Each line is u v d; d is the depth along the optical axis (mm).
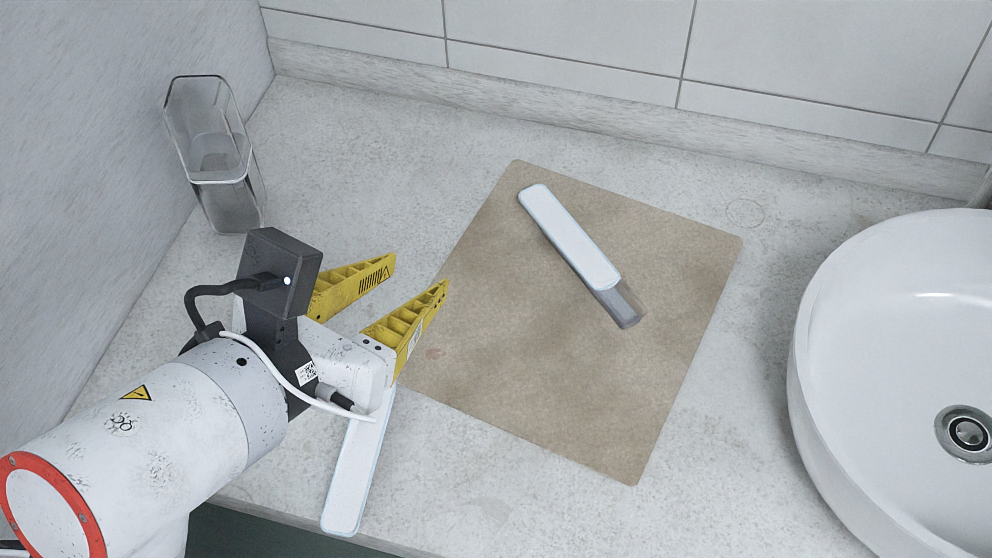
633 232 1116
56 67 869
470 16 1132
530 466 946
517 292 1069
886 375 971
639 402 981
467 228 1126
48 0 840
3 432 906
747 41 1049
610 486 931
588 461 943
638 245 1104
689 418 974
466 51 1179
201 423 503
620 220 1128
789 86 1082
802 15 1003
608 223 1125
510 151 1206
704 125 1155
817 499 918
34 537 480
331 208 1156
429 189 1170
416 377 1006
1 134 819
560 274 1082
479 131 1228
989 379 966
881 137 1104
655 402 981
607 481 935
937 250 981
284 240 546
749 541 895
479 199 1159
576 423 969
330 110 1258
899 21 976
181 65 1073
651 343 1024
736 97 1117
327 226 1139
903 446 925
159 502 477
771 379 999
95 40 915
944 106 1044
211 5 1108
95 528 446
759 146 1157
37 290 910
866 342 991
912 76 1025
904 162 1113
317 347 591
